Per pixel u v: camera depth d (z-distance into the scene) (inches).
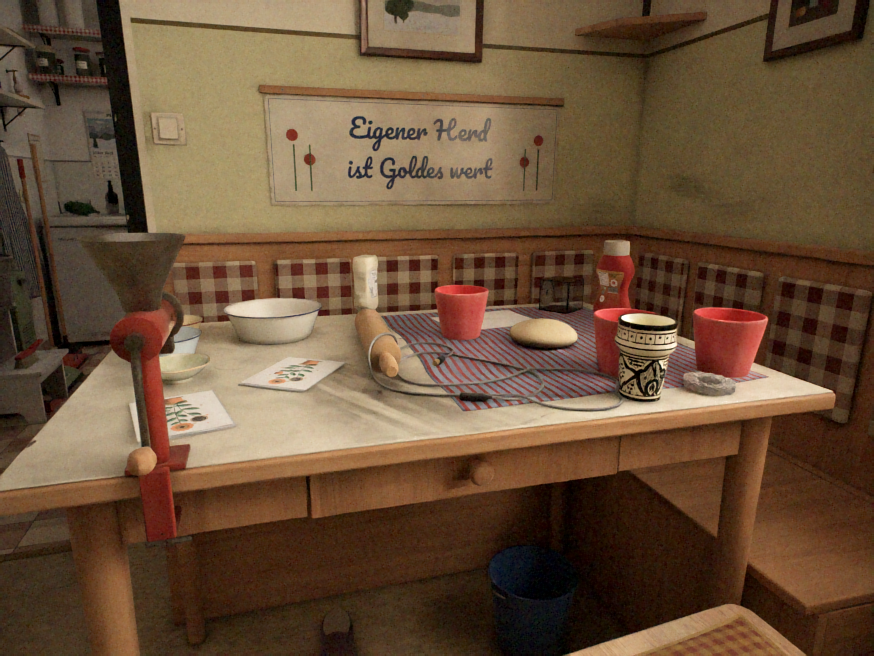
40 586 63.38
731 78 61.86
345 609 59.73
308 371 37.87
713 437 36.42
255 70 62.89
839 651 37.98
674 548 49.35
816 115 52.94
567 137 74.35
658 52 72.41
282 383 35.58
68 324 152.49
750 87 59.61
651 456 35.45
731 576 39.29
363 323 43.29
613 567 58.65
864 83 48.74
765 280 57.33
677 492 49.06
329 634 53.17
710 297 63.27
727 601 39.82
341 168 67.58
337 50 64.60
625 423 31.13
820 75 52.36
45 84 158.89
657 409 31.97
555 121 73.25
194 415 30.67
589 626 57.55
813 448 53.58
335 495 30.19
